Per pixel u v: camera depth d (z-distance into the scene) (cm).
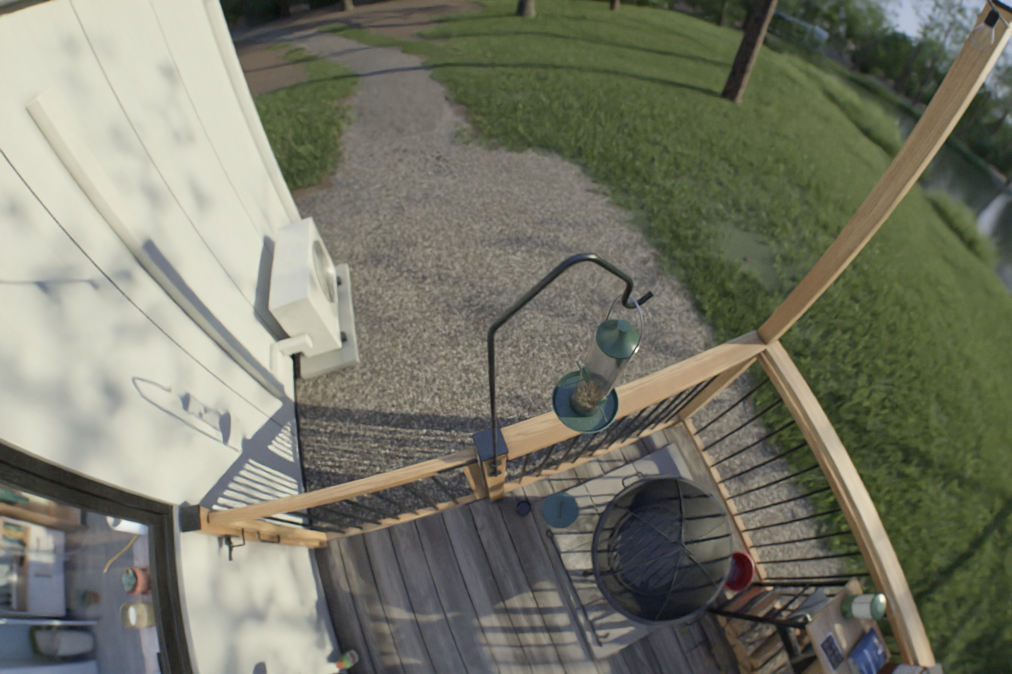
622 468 185.7
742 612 117.1
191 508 76.4
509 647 135.2
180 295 102.0
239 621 78.2
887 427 196.5
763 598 119.2
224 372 129.9
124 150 74.1
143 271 85.5
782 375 114.9
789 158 450.2
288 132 393.2
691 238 300.2
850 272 288.3
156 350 87.3
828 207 367.4
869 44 2598.9
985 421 197.5
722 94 589.2
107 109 62.5
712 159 388.4
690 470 186.4
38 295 41.7
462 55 639.8
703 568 113.6
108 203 64.2
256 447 139.2
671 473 183.8
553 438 101.2
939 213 580.5
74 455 45.1
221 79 148.9
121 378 68.2
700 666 124.9
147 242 83.3
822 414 105.0
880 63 2272.0
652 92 533.8
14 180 32.4
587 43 810.9
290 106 475.1
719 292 266.7
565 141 384.8
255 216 196.6
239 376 142.5
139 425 71.3
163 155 98.3
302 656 98.6
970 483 161.1
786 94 741.1
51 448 39.0
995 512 139.2
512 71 545.4
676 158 383.3
